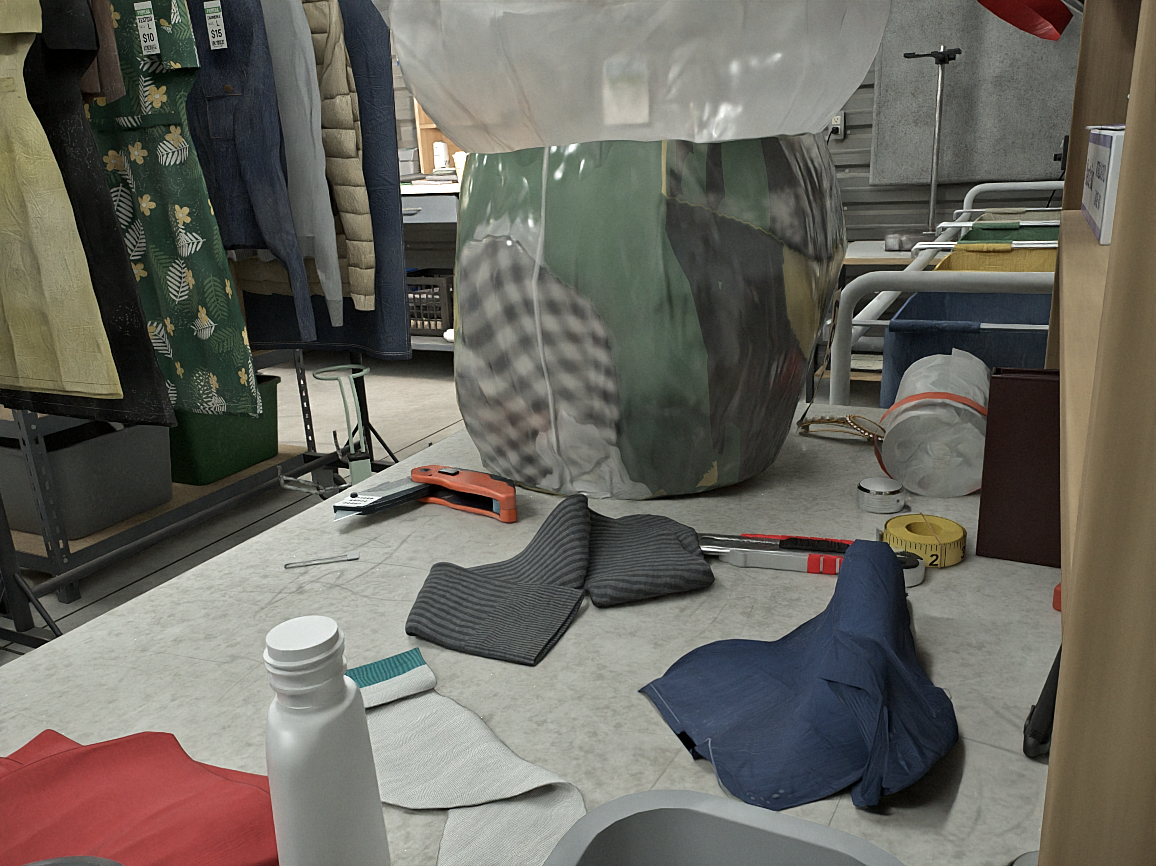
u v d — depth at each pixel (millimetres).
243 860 357
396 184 2303
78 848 367
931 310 1356
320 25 2121
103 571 2453
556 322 667
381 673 498
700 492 752
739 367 669
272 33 2040
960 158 3561
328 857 285
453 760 425
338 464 2765
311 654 277
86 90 1739
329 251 2148
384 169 2292
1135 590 142
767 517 696
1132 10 750
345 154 2176
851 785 405
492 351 713
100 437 2347
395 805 408
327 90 2147
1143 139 125
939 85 3413
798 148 697
